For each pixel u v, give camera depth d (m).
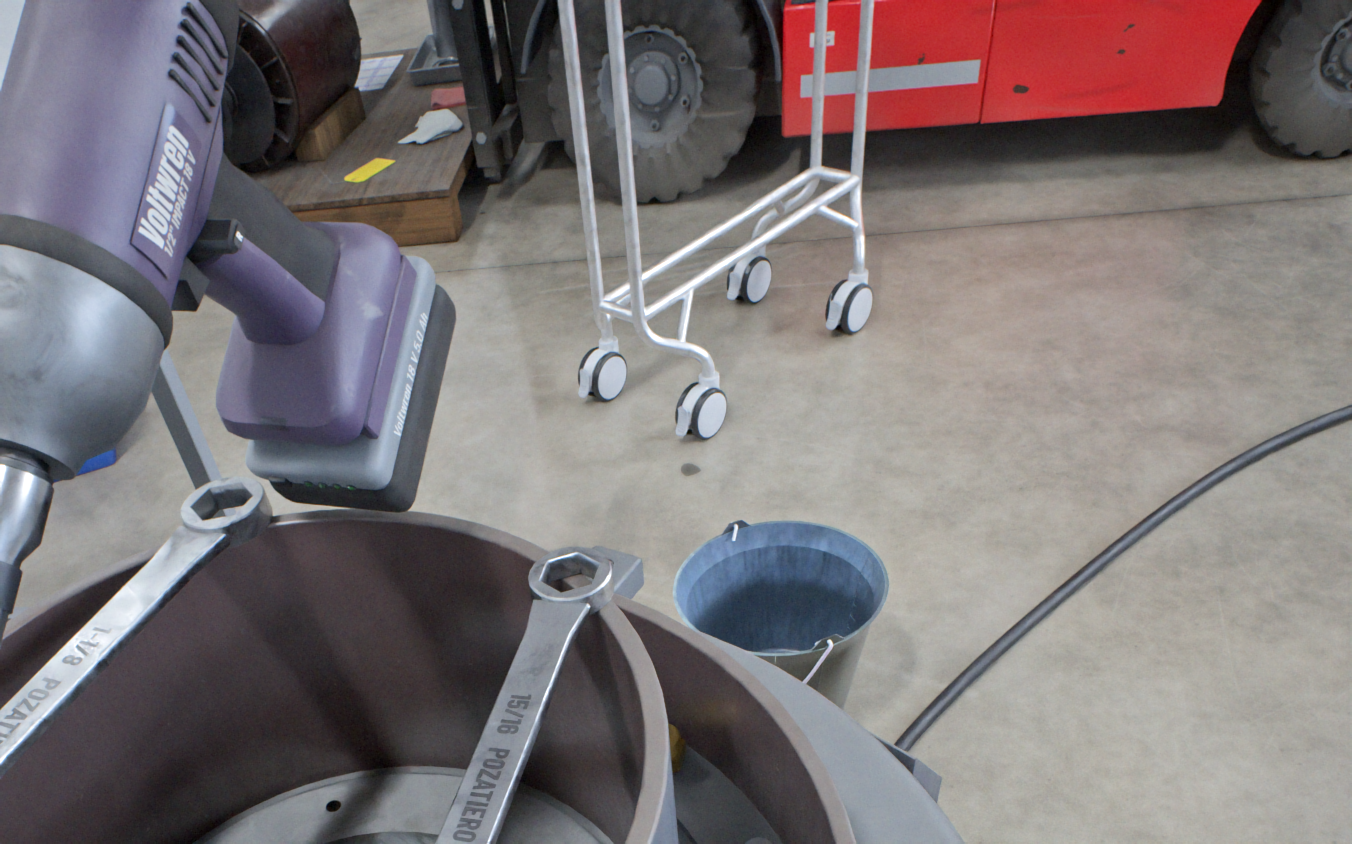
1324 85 2.691
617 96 1.908
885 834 0.632
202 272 0.435
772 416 2.403
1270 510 1.987
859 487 2.199
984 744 1.735
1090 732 1.721
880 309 2.627
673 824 0.460
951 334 2.512
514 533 2.263
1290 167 2.789
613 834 0.648
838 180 2.501
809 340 2.583
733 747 0.647
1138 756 1.678
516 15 3.067
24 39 0.356
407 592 0.603
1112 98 2.755
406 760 0.716
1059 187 2.895
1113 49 2.678
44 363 0.351
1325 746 1.642
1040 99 2.786
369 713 0.684
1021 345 2.443
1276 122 2.734
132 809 0.657
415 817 0.691
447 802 0.696
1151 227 2.694
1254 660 1.767
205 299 3.197
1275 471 2.053
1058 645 1.849
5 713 0.495
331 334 0.486
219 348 2.984
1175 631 1.832
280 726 0.682
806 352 2.551
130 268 0.361
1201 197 2.754
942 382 2.394
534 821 0.675
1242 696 1.724
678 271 2.895
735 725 0.630
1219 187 2.774
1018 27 2.682
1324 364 2.242
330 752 0.707
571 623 0.480
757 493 2.234
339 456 0.523
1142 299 2.493
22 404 0.356
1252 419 2.161
